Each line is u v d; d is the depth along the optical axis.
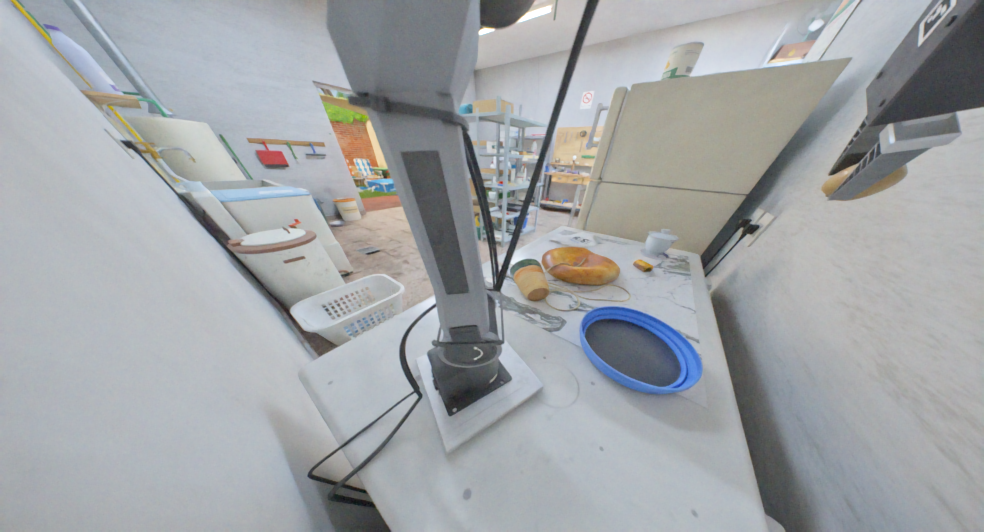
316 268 1.334
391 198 5.244
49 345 0.122
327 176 3.213
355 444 0.227
